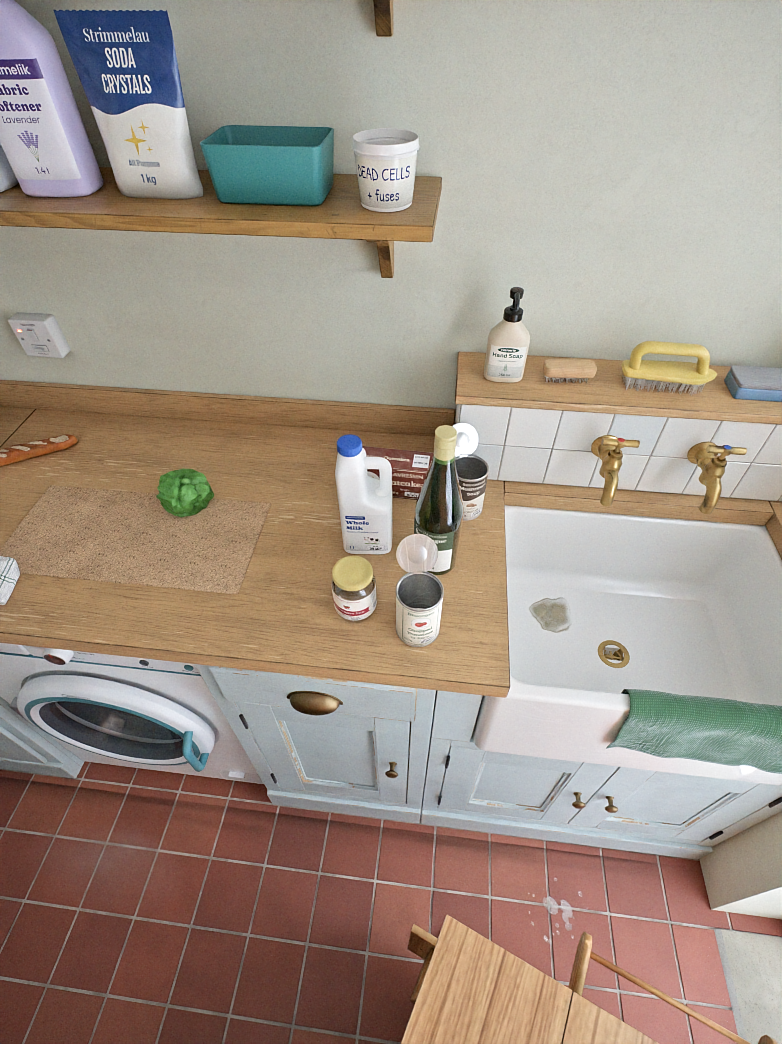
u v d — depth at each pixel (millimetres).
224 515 1077
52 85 724
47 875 1452
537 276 973
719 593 1238
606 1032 766
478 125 820
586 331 1038
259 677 931
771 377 965
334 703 954
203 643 887
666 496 1108
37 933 1368
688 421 979
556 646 1173
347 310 1064
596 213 888
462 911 1392
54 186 800
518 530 1197
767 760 895
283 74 802
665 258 926
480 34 744
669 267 936
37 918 1389
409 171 731
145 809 1560
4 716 1317
